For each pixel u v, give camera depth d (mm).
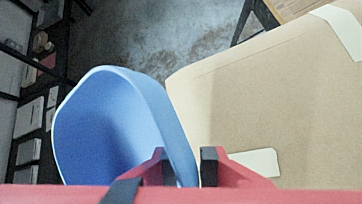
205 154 80
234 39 804
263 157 156
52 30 1473
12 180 1112
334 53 163
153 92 73
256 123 168
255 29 1146
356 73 152
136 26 1536
